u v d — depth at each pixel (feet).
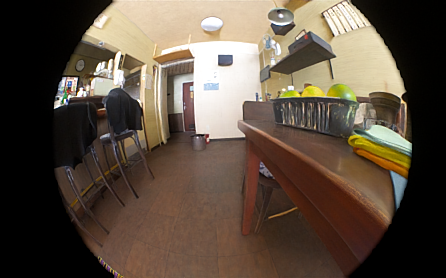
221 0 1.942
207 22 3.559
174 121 12.411
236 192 2.988
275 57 4.793
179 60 6.244
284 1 1.414
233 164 4.770
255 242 1.372
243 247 1.283
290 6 1.530
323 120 0.430
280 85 5.053
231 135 8.546
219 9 2.670
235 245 1.340
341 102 0.292
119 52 1.776
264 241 1.362
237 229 1.738
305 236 1.177
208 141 7.780
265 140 0.441
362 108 0.449
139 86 4.937
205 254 1.097
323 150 0.230
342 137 0.350
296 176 0.234
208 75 7.084
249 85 7.651
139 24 1.684
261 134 0.488
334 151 0.212
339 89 0.291
